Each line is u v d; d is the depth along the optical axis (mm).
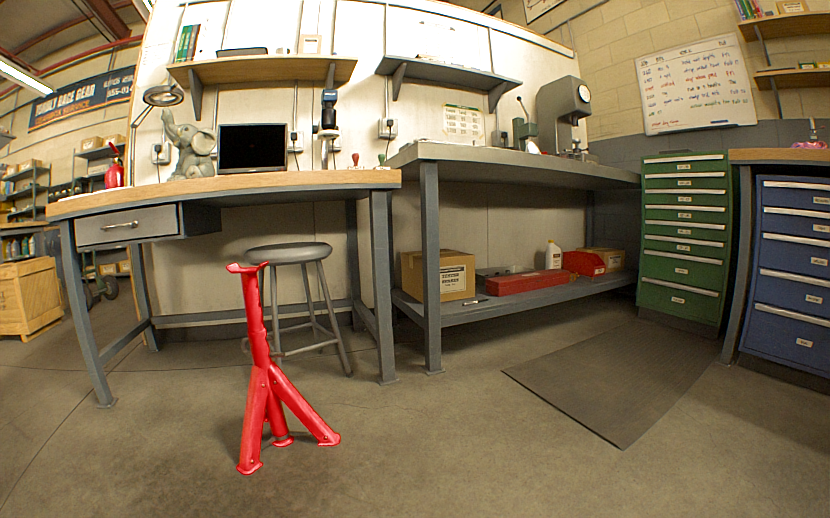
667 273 1362
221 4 1142
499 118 1918
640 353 1128
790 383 563
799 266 560
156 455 553
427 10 1600
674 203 1284
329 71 1297
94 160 2780
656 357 1065
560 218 2232
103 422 588
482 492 576
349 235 1543
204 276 1371
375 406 949
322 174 886
